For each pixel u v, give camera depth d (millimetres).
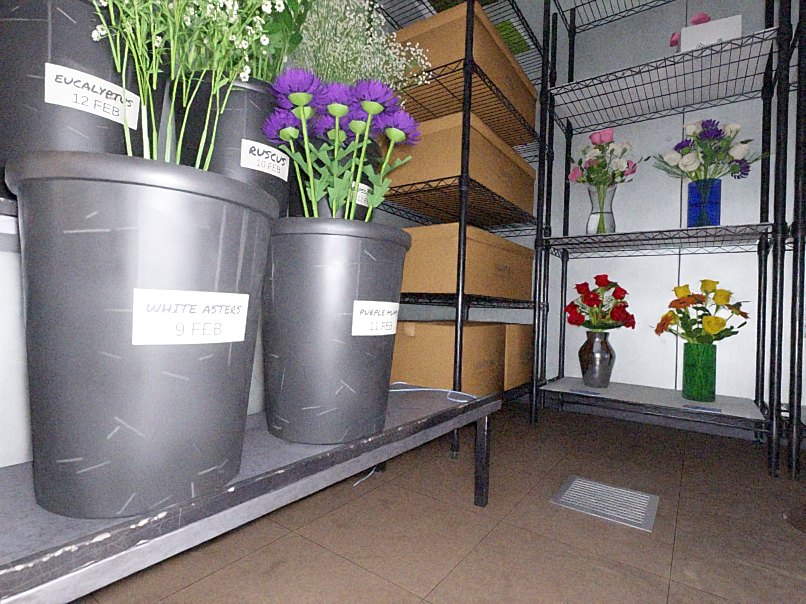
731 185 1619
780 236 1208
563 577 708
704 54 1372
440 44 1405
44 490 392
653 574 725
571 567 736
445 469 1168
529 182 1814
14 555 329
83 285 368
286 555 740
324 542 785
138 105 639
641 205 1795
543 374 1955
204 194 396
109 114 602
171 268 388
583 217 1931
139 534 348
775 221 1222
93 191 363
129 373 380
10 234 503
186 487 416
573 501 995
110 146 608
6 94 550
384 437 618
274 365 631
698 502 1017
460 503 965
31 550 336
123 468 385
